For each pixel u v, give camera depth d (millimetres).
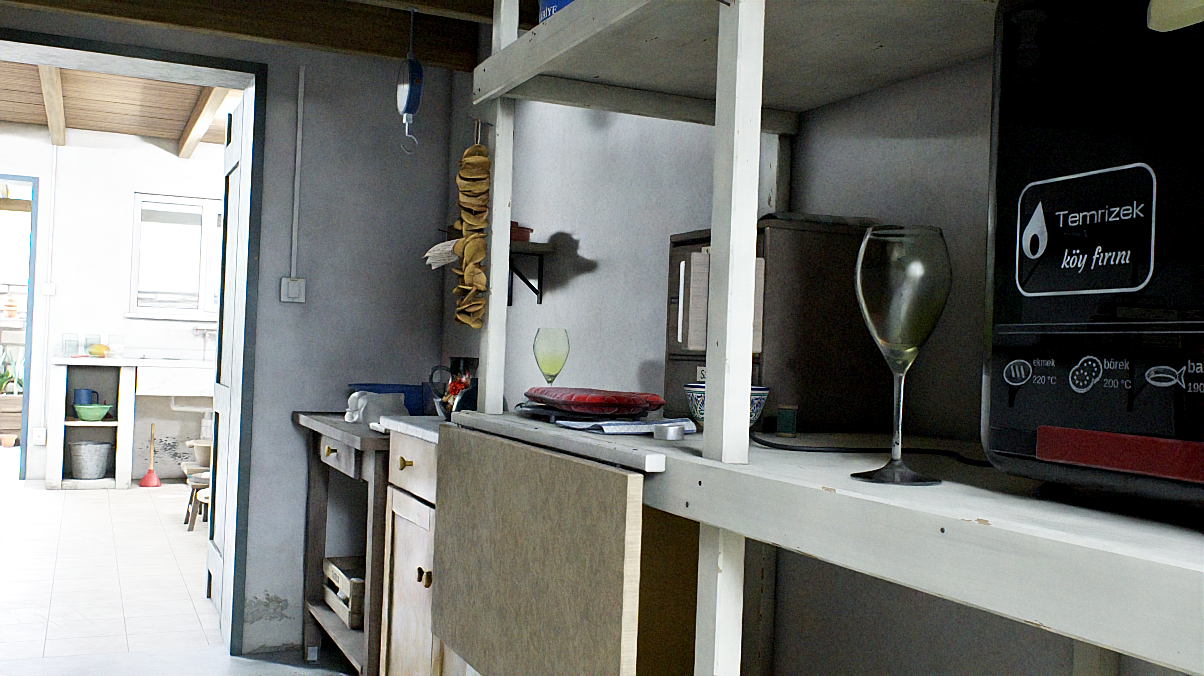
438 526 1765
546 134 3125
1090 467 849
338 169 3817
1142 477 787
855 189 1848
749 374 1123
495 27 1810
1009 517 788
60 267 7841
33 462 7777
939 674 1622
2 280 10525
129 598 4403
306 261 3774
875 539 864
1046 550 711
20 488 7326
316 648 3648
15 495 7009
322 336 3797
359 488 3851
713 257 1146
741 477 1043
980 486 986
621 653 1160
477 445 1608
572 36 1460
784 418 1505
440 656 2282
